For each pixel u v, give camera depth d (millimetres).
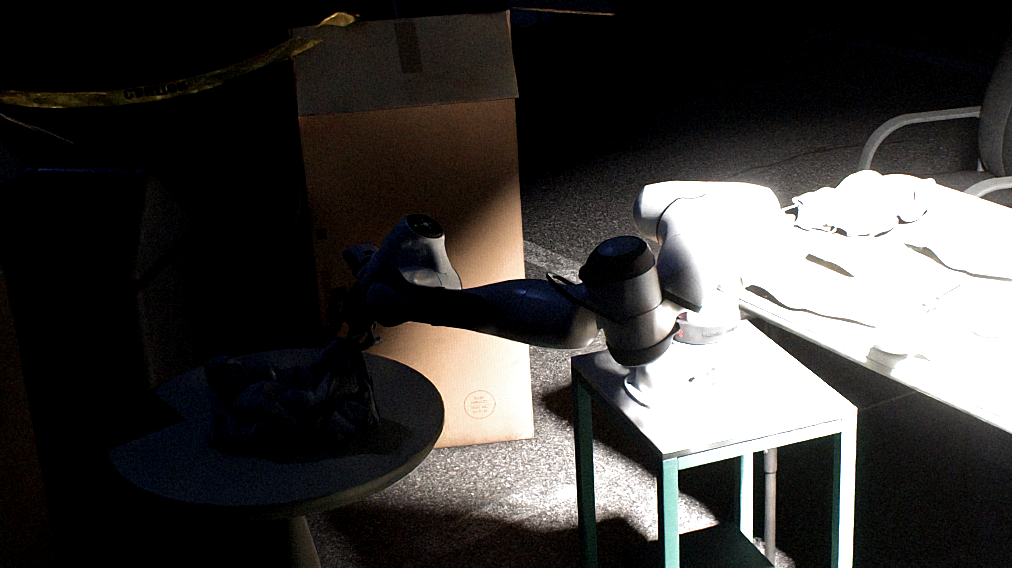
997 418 2931
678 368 2985
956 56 7513
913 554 3829
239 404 3168
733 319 2992
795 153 6430
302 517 3363
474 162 4123
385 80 3871
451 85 3866
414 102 3840
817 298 3322
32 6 9528
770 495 3650
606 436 4433
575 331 2652
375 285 2824
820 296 3329
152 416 3332
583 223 5878
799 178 6171
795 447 4319
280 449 3173
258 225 5231
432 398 3332
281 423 3142
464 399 4375
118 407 4126
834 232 3699
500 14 3976
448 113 4068
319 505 3008
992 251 3450
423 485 4251
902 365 3098
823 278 3337
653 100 7169
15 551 3871
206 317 5313
